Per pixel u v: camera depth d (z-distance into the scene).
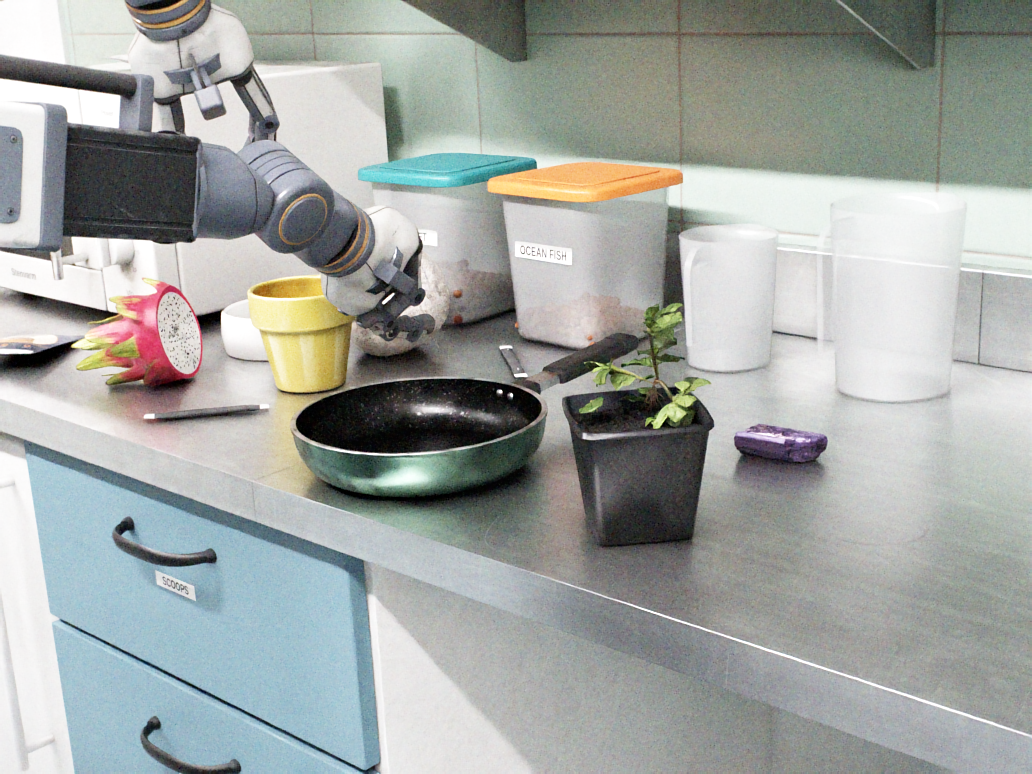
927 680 0.785
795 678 0.819
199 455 1.208
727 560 0.951
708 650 0.859
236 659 1.263
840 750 1.583
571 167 1.524
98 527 1.374
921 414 1.224
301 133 1.705
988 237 1.347
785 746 1.634
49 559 1.460
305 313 1.326
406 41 1.803
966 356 1.365
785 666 0.822
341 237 1.098
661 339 1.025
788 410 1.252
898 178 1.394
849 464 1.115
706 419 0.969
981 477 1.075
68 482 1.392
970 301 1.349
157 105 1.133
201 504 1.239
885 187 1.406
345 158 1.761
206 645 1.291
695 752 1.529
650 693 1.447
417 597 1.174
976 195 1.345
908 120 1.373
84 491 1.375
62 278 1.656
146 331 1.385
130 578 1.356
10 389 1.431
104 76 0.928
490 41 1.627
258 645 1.233
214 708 1.309
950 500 1.034
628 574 0.937
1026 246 1.324
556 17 1.631
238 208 0.999
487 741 1.270
